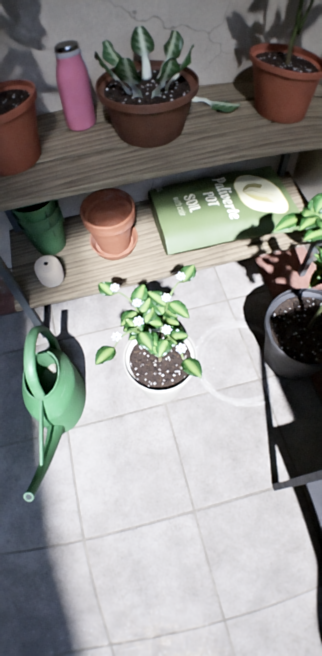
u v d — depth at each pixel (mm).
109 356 725
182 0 733
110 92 769
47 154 830
